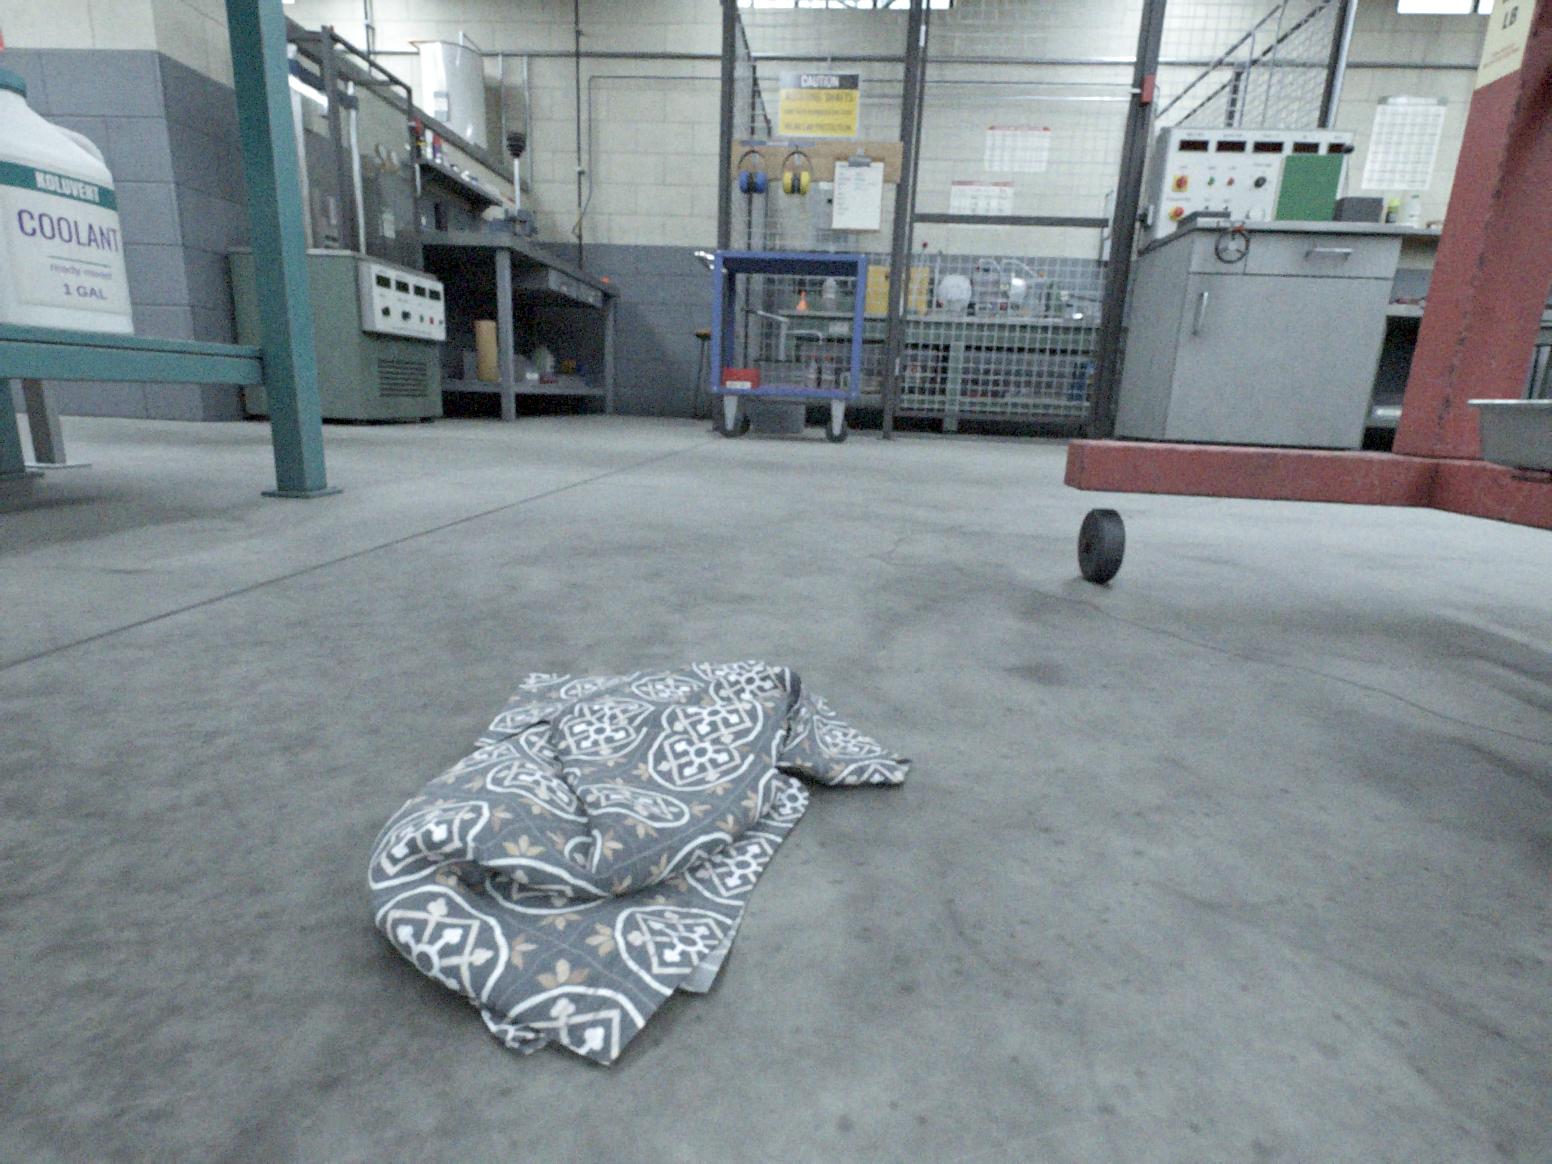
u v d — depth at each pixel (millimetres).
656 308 5638
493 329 3931
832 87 3421
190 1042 210
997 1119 198
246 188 1076
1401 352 5301
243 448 1896
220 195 2835
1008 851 318
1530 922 287
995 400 4692
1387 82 4951
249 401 2956
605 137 5404
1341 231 2819
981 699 482
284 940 250
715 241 5501
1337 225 2812
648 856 267
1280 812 359
